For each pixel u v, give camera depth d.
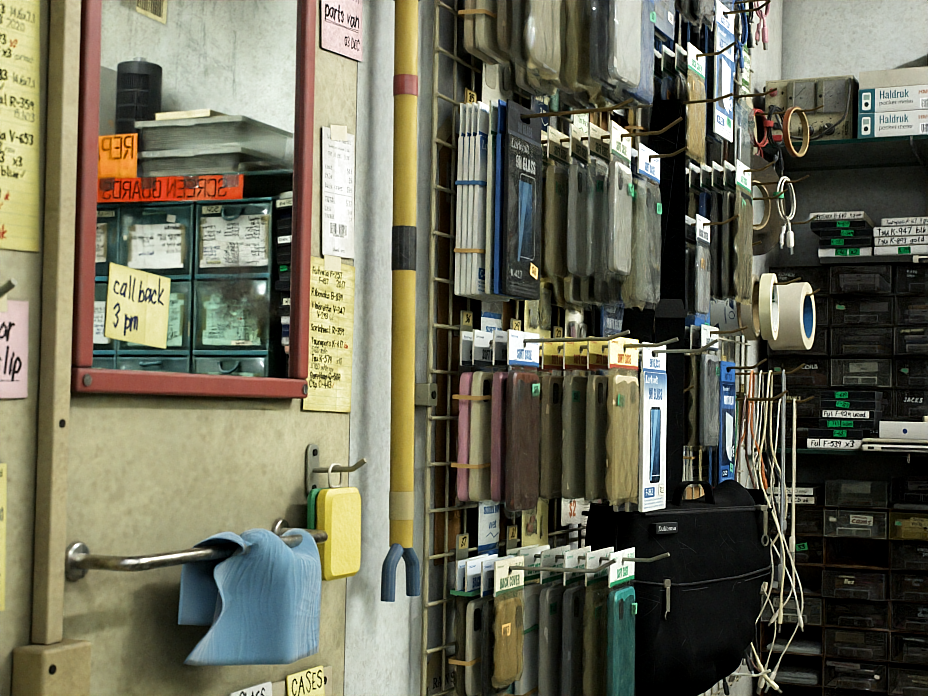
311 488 1.264
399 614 1.427
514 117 1.475
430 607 1.492
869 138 2.667
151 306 1.046
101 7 0.987
